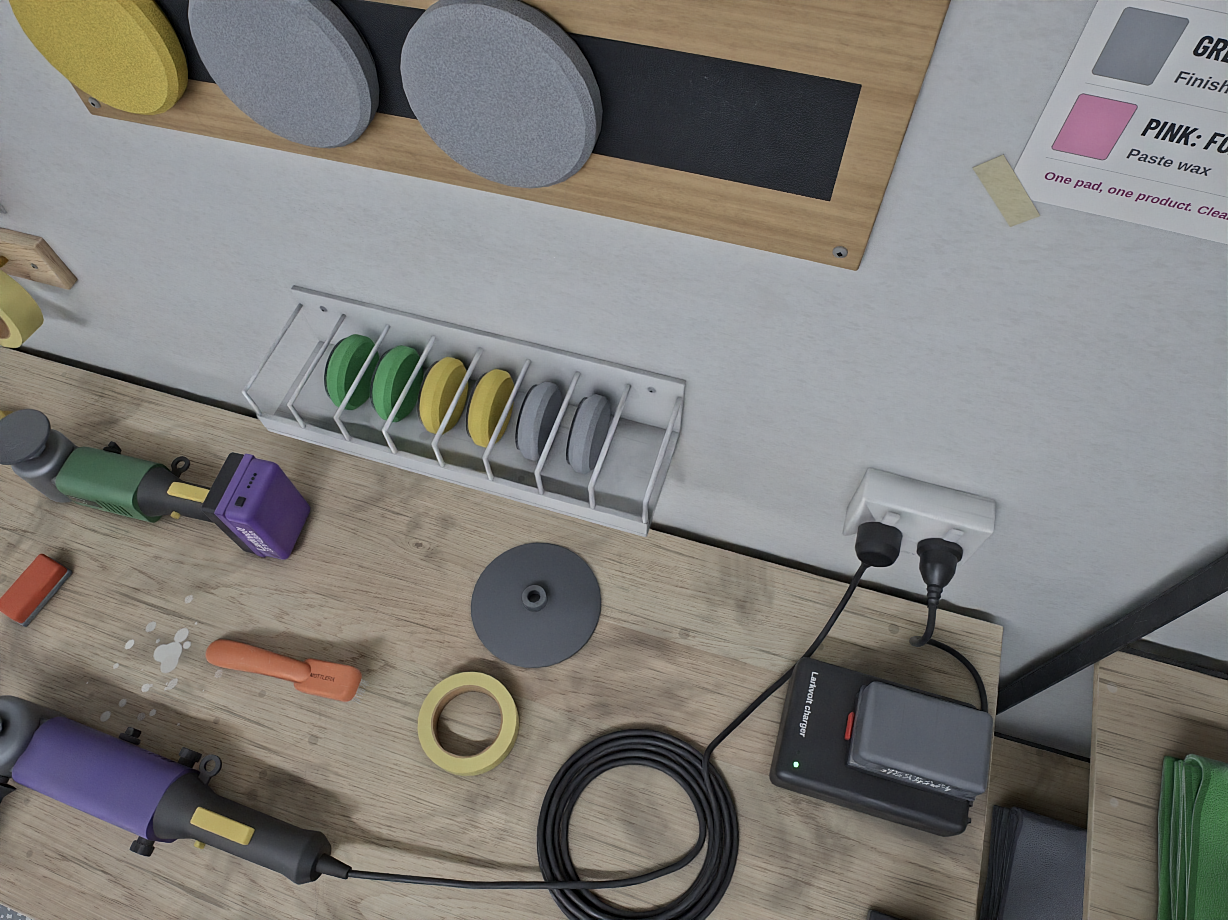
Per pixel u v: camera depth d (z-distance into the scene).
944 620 0.893
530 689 0.863
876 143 0.439
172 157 0.658
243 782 0.818
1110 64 0.373
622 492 0.747
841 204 0.482
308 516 0.970
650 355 0.694
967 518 0.708
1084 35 0.366
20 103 0.655
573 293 0.654
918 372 0.607
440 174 0.565
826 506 0.824
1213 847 0.686
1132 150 0.406
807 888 0.763
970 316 0.542
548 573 0.918
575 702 0.856
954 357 0.581
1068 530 0.725
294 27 0.457
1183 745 0.777
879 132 0.433
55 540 0.959
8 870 0.775
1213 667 0.864
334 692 0.811
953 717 0.723
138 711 0.855
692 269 0.588
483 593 0.910
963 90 0.409
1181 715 0.792
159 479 0.927
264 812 0.803
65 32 0.513
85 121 0.651
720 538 0.968
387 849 0.786
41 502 0.985
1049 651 0.957
